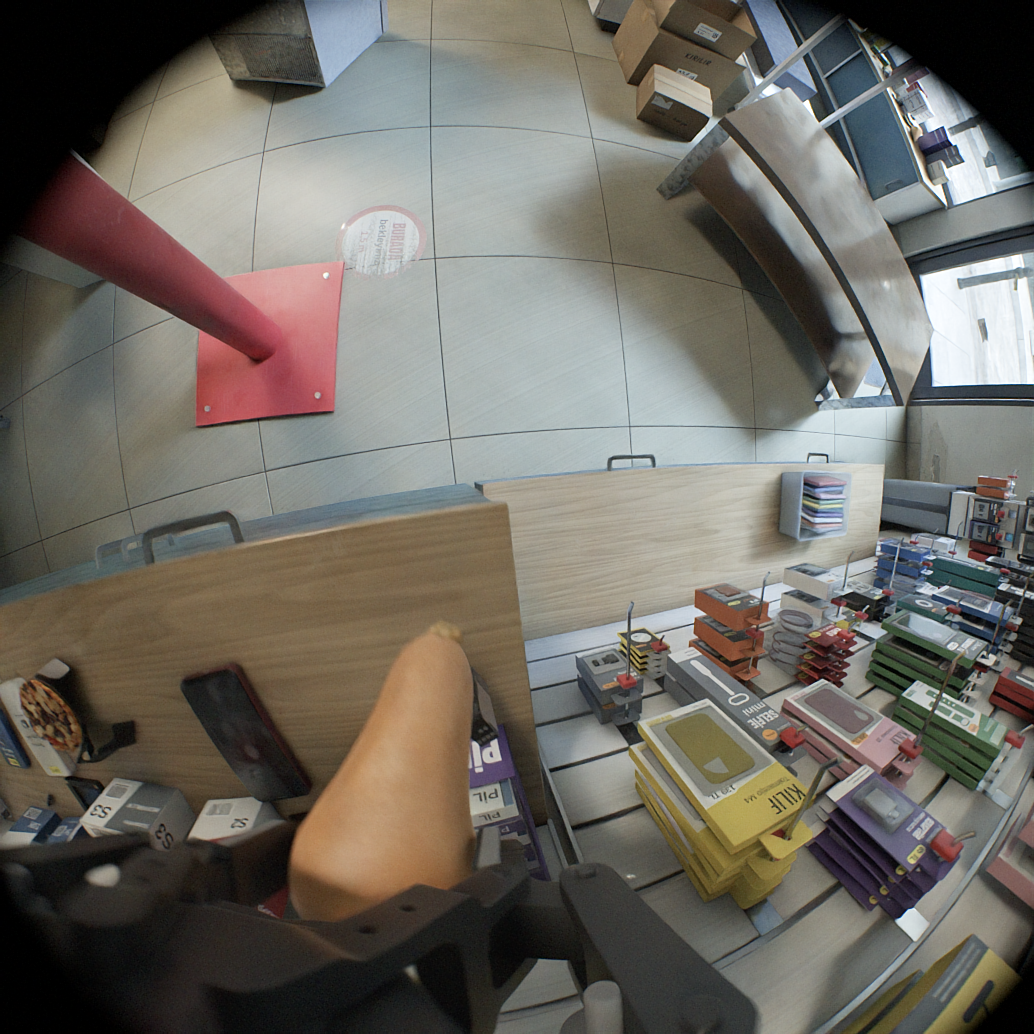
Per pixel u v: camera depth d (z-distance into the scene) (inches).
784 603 27.99
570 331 41.25
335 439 38.07
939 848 5.80
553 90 28.96
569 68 27.61
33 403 21.58
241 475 35.85
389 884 2.89
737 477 34.43
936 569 28.61
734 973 7.07
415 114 26.84
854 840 8.46
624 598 34.59
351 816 3.32
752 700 16.78
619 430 46.26
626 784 16.49
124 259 9.58
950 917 5.29
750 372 48.63
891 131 26.31
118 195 6.62
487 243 35.64
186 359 29.72
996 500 28.39
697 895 10.28
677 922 9.41
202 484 34.53
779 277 39.01
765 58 22.00
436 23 19.98
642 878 11.47
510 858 3.34
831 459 57.40
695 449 49.63
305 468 37.99
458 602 11.20
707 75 25.75
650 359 44.61
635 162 35.38
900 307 33.28
